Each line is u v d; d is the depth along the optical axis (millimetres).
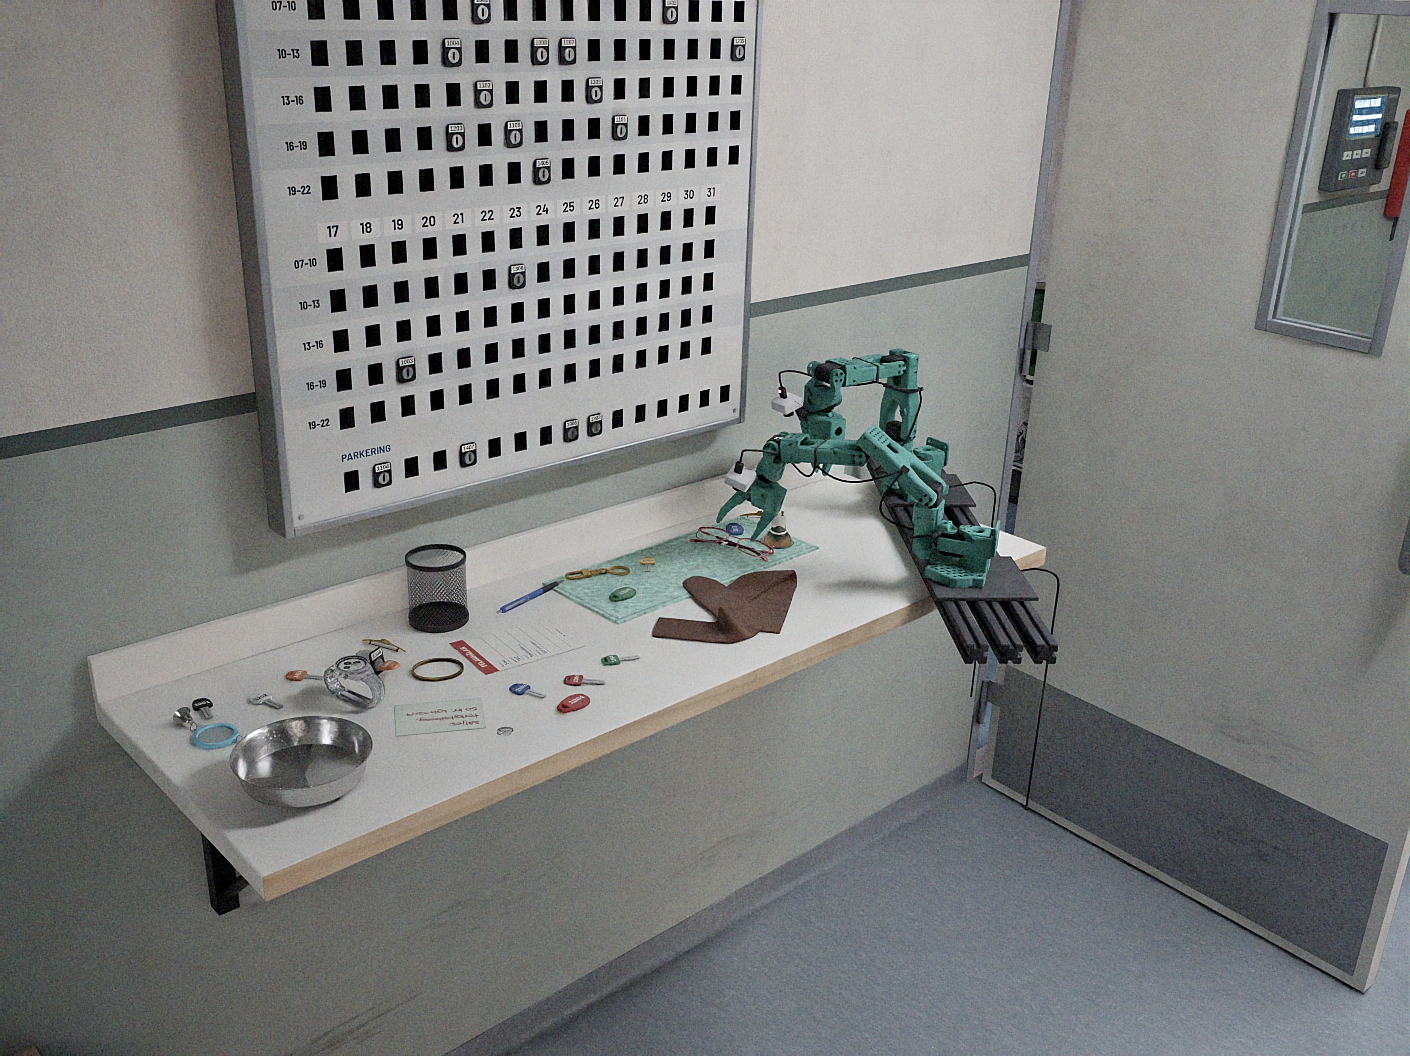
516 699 1663
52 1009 1721
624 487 2123
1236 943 2660
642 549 2100
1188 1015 2468
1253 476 2459
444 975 2183
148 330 1540
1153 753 2767
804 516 2262
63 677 1597
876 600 1964
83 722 1631
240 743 1475
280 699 1645
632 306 1962
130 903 1751
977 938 2649
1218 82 2339
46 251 1440
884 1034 2399
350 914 2009
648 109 1872
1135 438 2630
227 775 1488
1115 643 2778
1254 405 2426
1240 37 2292
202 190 1533
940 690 2960
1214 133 2366
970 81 2395
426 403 1772
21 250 1423
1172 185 2449
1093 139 2550
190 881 1802
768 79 2067
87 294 1482
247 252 1572
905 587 2009
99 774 1666
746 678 1748
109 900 1729
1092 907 2750
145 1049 1835
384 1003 2112
